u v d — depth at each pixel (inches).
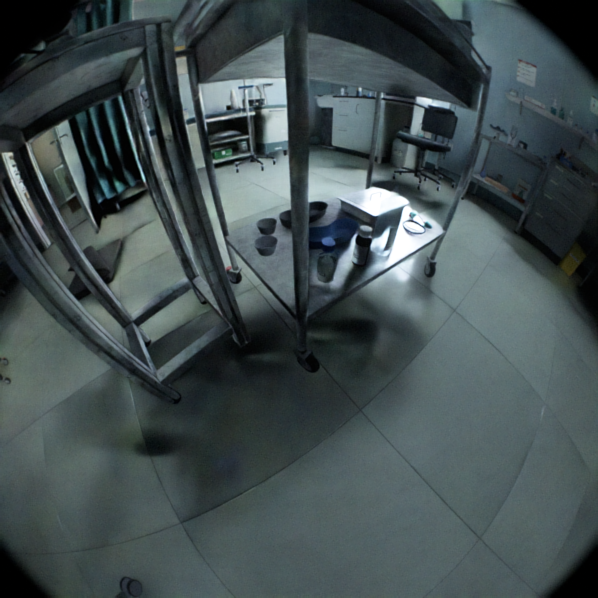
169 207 19.55
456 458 16.94
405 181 70.96
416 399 22.00
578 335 23.87
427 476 16.36
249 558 11.93
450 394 21.85
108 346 12.28
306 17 3.13
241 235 26.61
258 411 22.07
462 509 12.95
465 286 33.49
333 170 75.31
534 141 33.44
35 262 5.89
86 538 8.37
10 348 24.84
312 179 67.12
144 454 17.96
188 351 20.59
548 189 31.93
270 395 23.23
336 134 94.77
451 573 7.84
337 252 23.70
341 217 29.13
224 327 22.42
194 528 13.49
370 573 10.30
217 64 8.60
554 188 29.65
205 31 6.39
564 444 12.51
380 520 14.17
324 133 107.18
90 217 49.97
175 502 15.07
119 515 12.41
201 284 26.75
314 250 23.98
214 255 15.92
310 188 61.02
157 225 51.58
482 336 26.65
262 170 76.11
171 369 19.27
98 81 5.43
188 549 11.74
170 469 17.36
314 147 112.77
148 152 14.23
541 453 13.56
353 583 9.71
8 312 33.90
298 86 5.69
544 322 27.26
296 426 21.01
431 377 23.52
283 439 20.16
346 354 26.21
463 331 27.45
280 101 89.15
